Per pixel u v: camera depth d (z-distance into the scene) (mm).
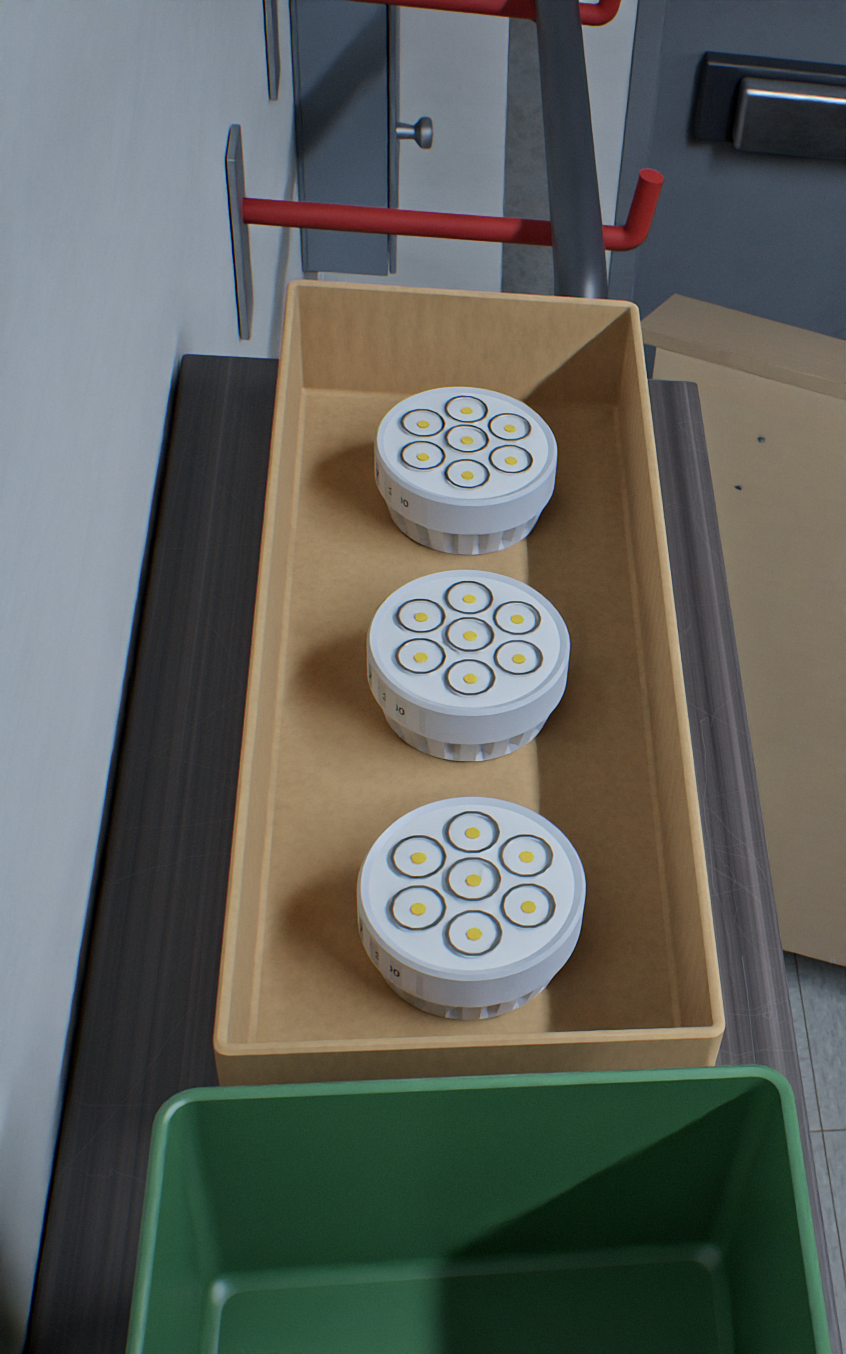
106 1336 397
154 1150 337
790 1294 359
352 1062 407
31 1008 399
